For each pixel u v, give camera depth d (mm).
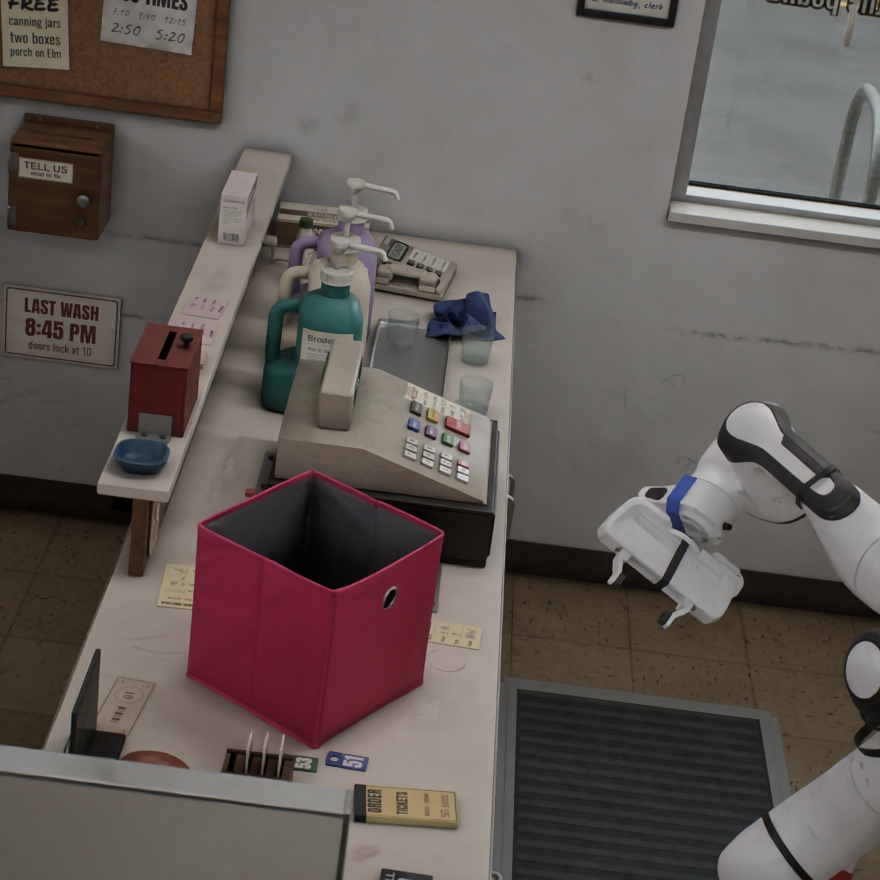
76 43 4898
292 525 3296
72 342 5252
